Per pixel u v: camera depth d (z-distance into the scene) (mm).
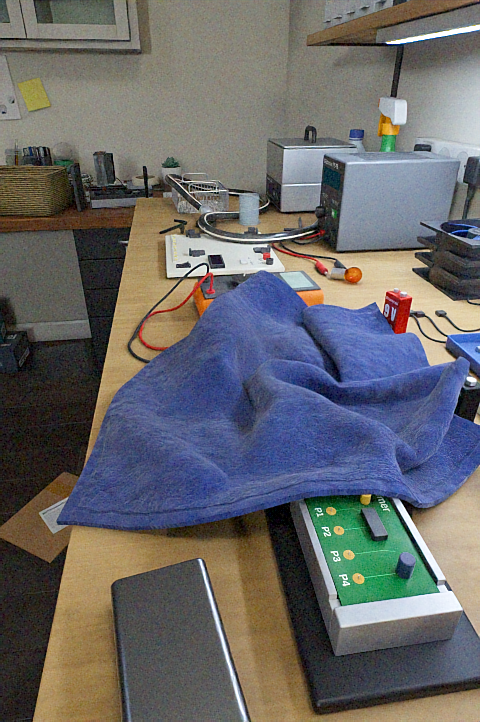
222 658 214
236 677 209
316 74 1584
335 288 662
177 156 2045
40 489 1499
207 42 1857
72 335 2375
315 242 856
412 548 253
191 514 286
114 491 323
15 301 2261
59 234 2137
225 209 1074
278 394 366
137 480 327
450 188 765
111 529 303
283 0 1825
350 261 763
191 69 1894
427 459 335
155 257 782
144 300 625
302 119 1777
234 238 800
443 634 230
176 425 381
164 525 288
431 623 223
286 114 1999
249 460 330
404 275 707
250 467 326
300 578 262
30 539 1329
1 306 2264
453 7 539
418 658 225
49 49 1731
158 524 290
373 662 224
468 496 327
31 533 1347
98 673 229
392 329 536
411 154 799
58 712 215
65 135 1946
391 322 535
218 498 294
